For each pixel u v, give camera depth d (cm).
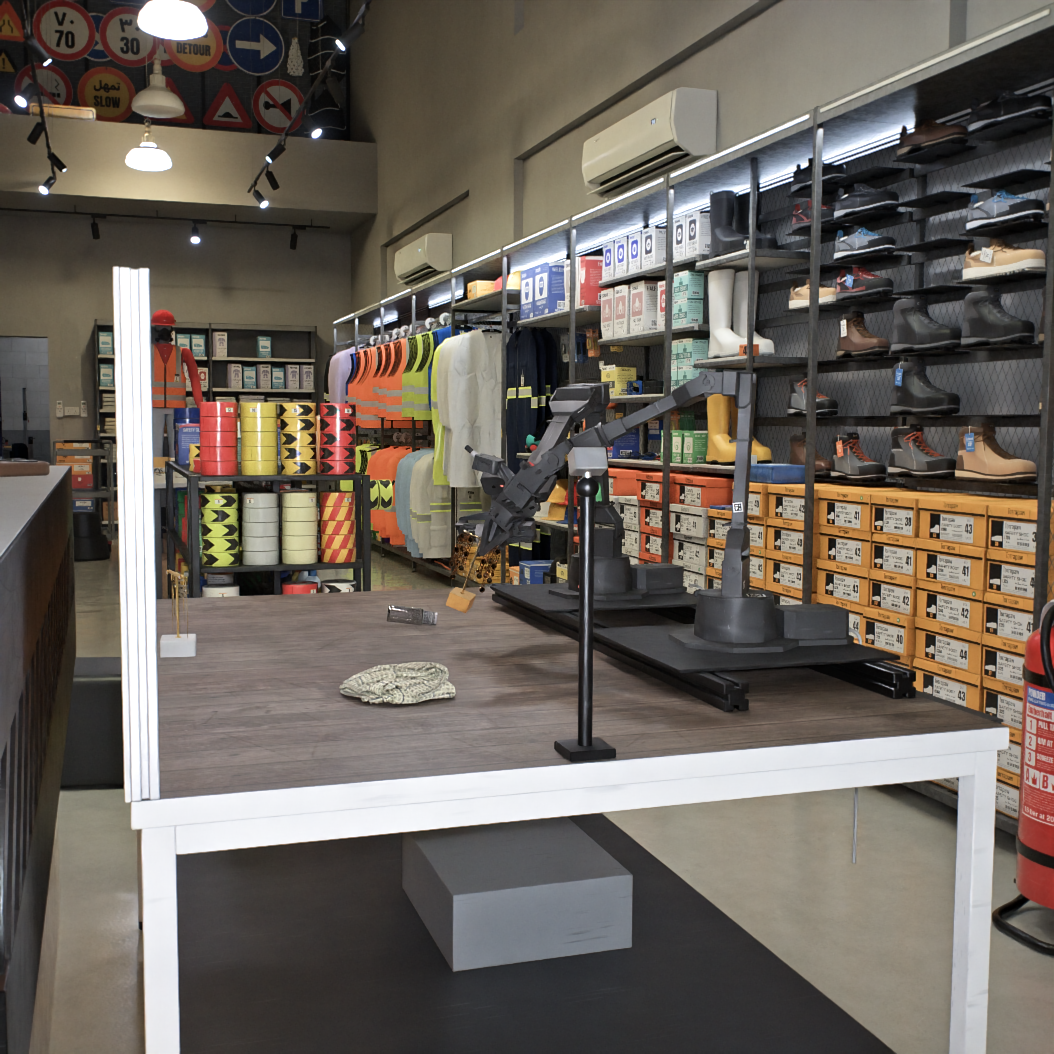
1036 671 279.8
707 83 606.1
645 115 620.1
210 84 1368.5
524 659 213.6
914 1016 245.6
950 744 164.4
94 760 392.4
